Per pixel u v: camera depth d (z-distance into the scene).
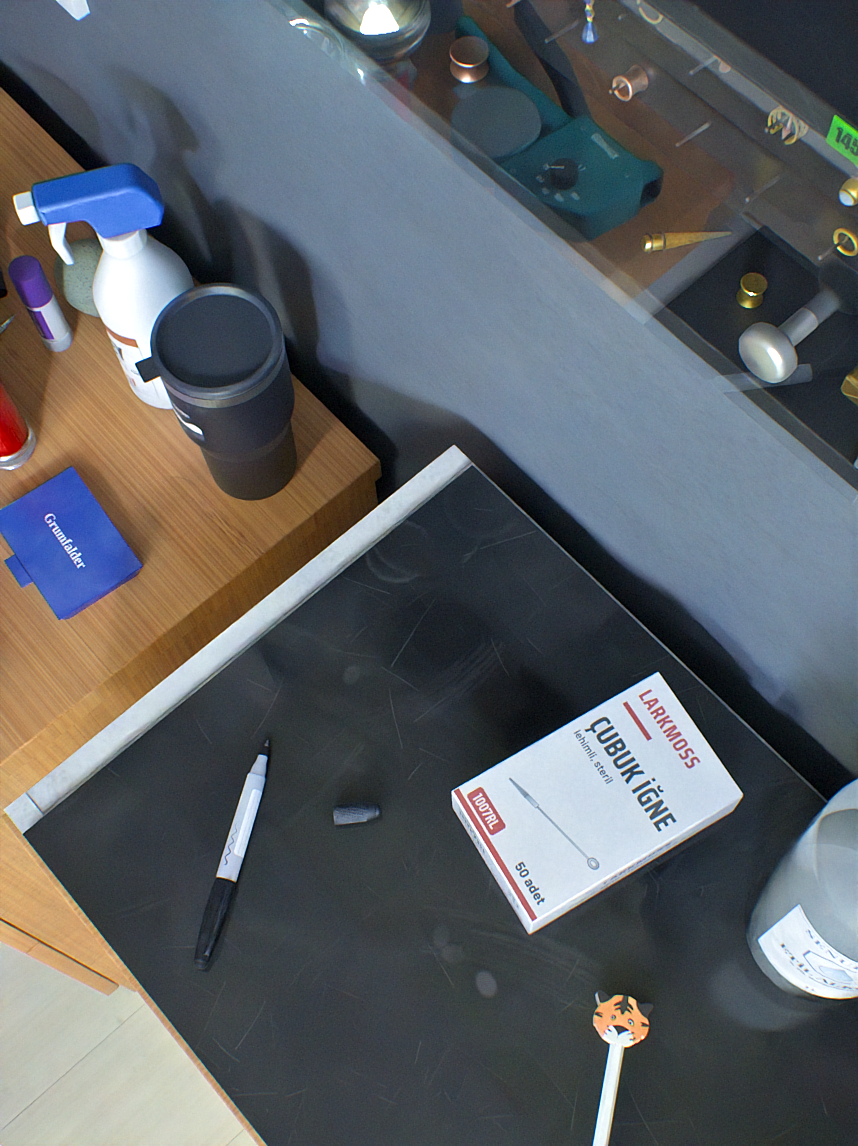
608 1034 0.760
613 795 0.786
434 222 0.787
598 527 0.893
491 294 0.790
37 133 1.236
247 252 1.089
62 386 1.130
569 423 0.822
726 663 0.875
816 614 0.735
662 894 0.800
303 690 0.856
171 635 1.051
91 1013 1.704
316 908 0.802
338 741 0.842
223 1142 1.641
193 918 0.802
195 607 1.049
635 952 0.787
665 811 0.781
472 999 0.779
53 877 0.820
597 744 0.798
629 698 0.808
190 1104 1.659
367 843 0.817
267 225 1.011
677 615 0.886
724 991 0.777
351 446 1.099
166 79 0.976
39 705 1.021
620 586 0.931
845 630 0.721
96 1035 1.694
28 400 1.126
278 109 0.856
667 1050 0.765
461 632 0.868
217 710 0.852
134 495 1.088
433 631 0.869
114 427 1.113
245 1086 0.765
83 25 1.040
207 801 0.830
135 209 0.931
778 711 0.860
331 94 0.783
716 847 0.809
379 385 1.050
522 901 0.763
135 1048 1.686
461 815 0.803
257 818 0.825
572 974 0.783
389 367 1.006
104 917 0.804
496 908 0.799
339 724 0.846
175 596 1.052
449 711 0.848
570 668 0.856
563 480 0.888
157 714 0.859
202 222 1.130
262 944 0.795
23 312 1.160
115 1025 1.698
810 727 0.838
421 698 0.851
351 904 0.803
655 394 0.715
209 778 0.835
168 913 0.804
